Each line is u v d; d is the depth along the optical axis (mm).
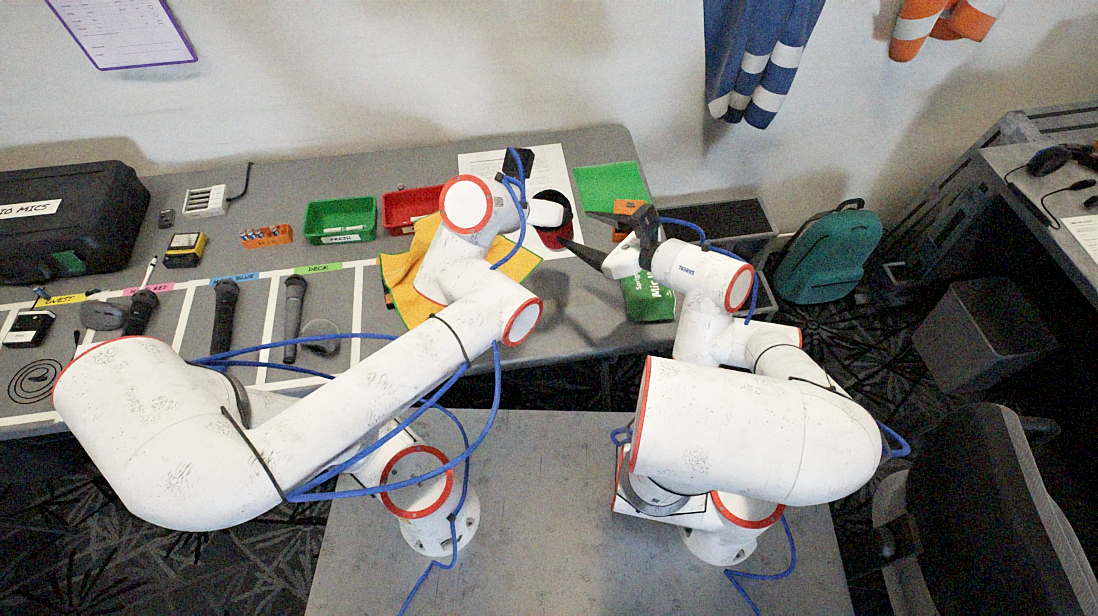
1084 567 1202
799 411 495
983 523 842
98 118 1440
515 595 985
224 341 1237
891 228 2214
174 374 581
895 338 2094
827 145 1888
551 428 1154
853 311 2163
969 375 1831
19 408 1189
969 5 1377
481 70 1481
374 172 1570
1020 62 1719
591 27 1428
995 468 829
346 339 1268
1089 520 1727
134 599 1654
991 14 1391
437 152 1611
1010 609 806
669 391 508
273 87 1438
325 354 1239
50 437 1451
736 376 527
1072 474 1805
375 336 821
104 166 1410
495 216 757
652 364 532
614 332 1266
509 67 1486
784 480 490
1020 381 1988
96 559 1718
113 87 1380
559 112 1625
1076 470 1812
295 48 1364
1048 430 1199
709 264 855
